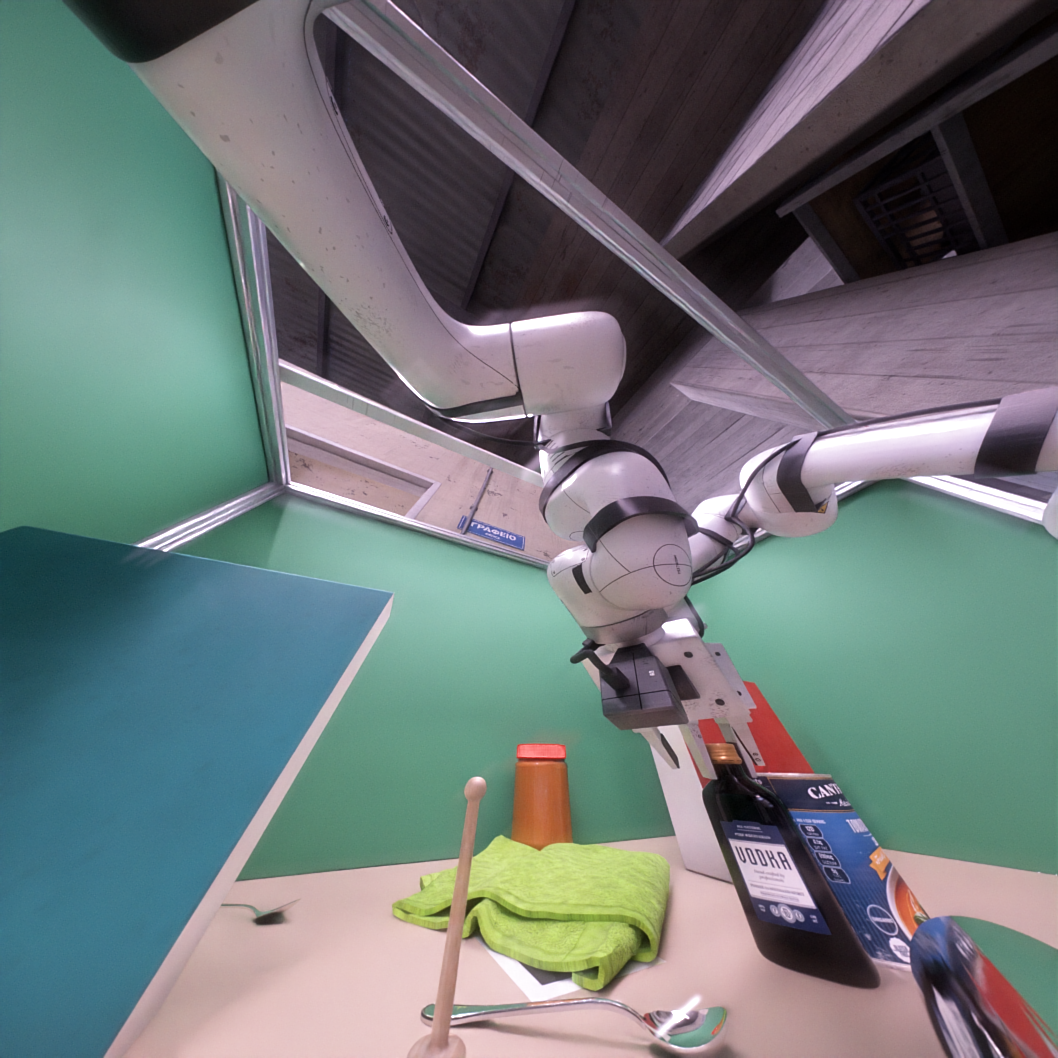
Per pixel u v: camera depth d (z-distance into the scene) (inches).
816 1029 5.20
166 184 11.68
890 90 22.51
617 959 6.47
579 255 66.58
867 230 37.38
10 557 7.77
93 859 4.91
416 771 16.33
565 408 9.30
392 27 10.35
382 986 6.07
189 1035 4.92
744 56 47.77
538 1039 4.94
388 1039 4.90
